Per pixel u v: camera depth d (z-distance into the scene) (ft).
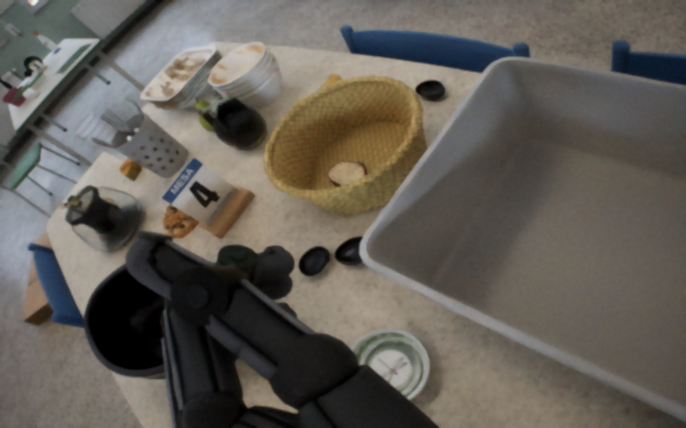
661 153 1.259
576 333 1.218
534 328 1.292
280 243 2.006
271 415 0.252
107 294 1.970
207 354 0.288
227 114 2.313
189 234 2.361
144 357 1.876
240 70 2.718
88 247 2.862
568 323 1.247
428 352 1.423
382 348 1.476
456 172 1.433
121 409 4.594
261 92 2.544
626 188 1.377
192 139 2.929
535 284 1.368
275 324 0.277
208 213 2.187
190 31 10.654
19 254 8.498
